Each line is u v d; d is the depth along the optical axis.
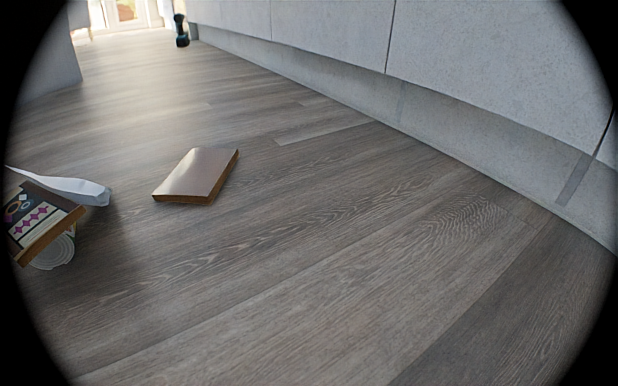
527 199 0.509
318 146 0.654
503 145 0.524
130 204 0.461
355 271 0.366
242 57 1.488
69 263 0.351
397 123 0.741
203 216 0.444
